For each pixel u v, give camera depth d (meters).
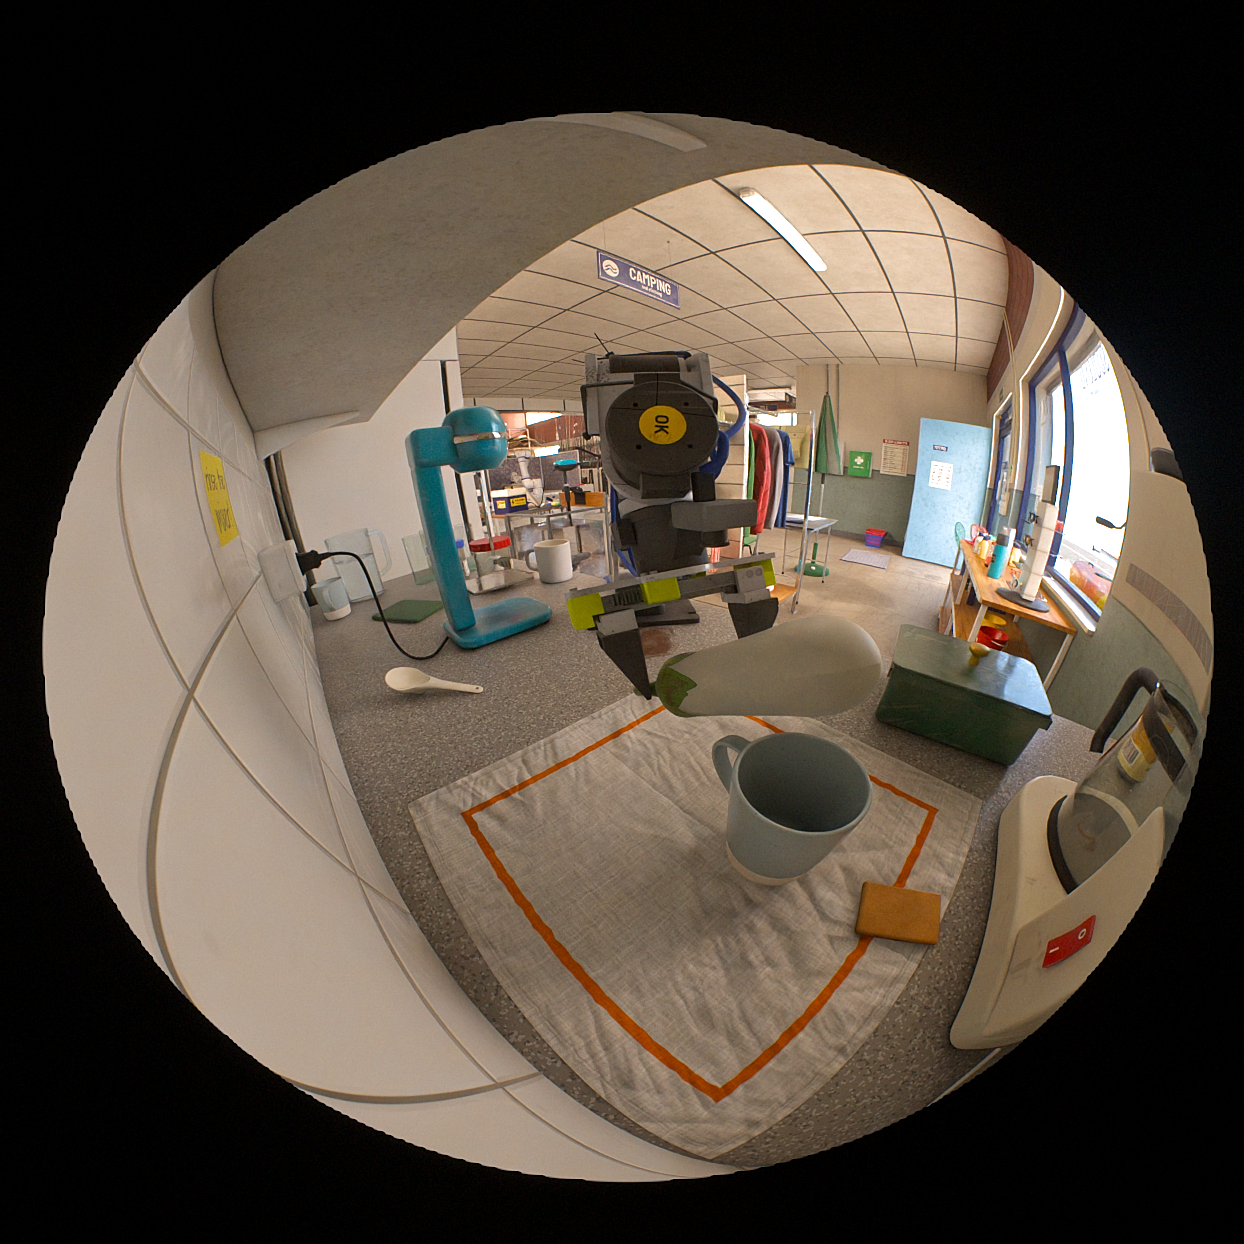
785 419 7.973
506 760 0.322
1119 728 0.388
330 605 0.652
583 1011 0.133
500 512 3.310
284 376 0.283
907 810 0.233
